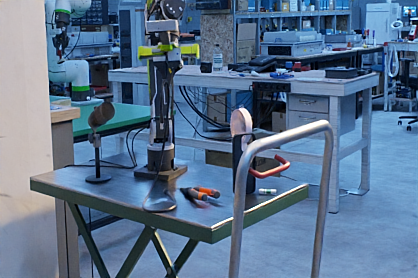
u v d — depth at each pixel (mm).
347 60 9661
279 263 3681
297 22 8476
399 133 7408
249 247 3942
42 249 2324
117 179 2026
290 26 9160
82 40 8063
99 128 3655
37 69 2242
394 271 3530
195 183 1956
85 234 2088
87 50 8150
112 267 3682
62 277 2683
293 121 4722
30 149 2246
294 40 7199
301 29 8531
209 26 7498
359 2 15794
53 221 2354
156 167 2036
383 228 4224
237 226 1510
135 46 8132
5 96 2147
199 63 15551
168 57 1768
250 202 1748
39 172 2285
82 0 3957
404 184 5264
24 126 2218
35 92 2243
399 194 4985
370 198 4899
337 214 4536
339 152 4519
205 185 1931
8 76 2150
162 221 1674
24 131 2220
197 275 3541
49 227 2341
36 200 2285
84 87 4568
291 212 4606
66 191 1954
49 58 4456
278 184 1922
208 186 1919
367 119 4996
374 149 6599
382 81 9140
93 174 2097
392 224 4298
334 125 4457
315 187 5236
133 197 1823
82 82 4554
